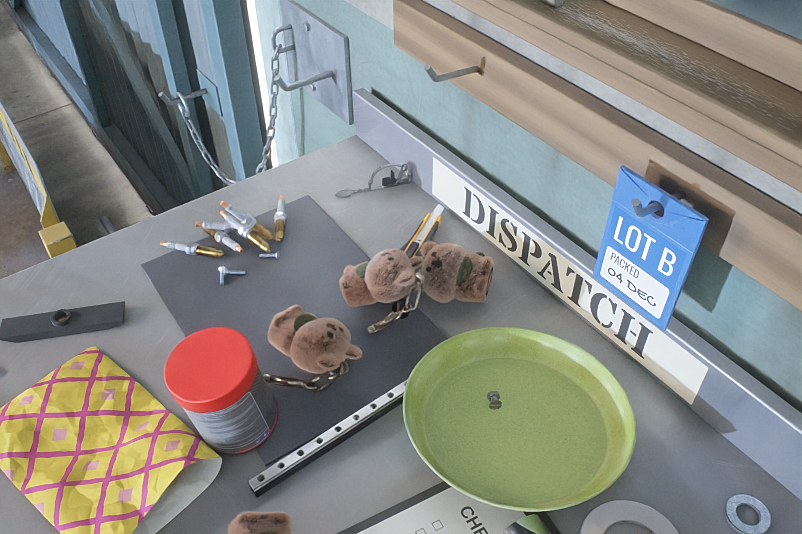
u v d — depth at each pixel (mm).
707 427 663
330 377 676
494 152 818
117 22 1843
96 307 768
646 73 466
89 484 612
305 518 603
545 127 692
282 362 721
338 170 960
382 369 713
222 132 1508
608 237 631
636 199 545
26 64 3030
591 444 639
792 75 461
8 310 781
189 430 650
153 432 645
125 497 598
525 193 802
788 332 584
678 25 516
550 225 767
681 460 638
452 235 862
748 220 543
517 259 814
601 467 619
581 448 636
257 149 1288
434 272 753
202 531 595
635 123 619
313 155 986
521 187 803
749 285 598
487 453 630
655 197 569
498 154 813
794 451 590
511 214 788
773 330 596
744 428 628
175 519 603
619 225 614
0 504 613
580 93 655
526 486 605
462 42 743
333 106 1092
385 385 699
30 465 638
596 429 652
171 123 1791
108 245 857
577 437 645
